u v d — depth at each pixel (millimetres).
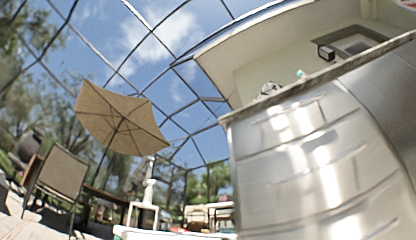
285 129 360
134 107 2204
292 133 339
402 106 115
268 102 448
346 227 124
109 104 2177
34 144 954
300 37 1733
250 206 287
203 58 2160
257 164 350
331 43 1389
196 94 3929
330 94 316
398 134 113
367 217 101
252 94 1654
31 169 582
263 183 307
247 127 452
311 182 235
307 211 202
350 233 109
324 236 144
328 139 260
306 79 374
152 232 488
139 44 2658
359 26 977
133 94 3669
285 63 1629
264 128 408
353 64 288
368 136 183
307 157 275
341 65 304
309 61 1367
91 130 2459
